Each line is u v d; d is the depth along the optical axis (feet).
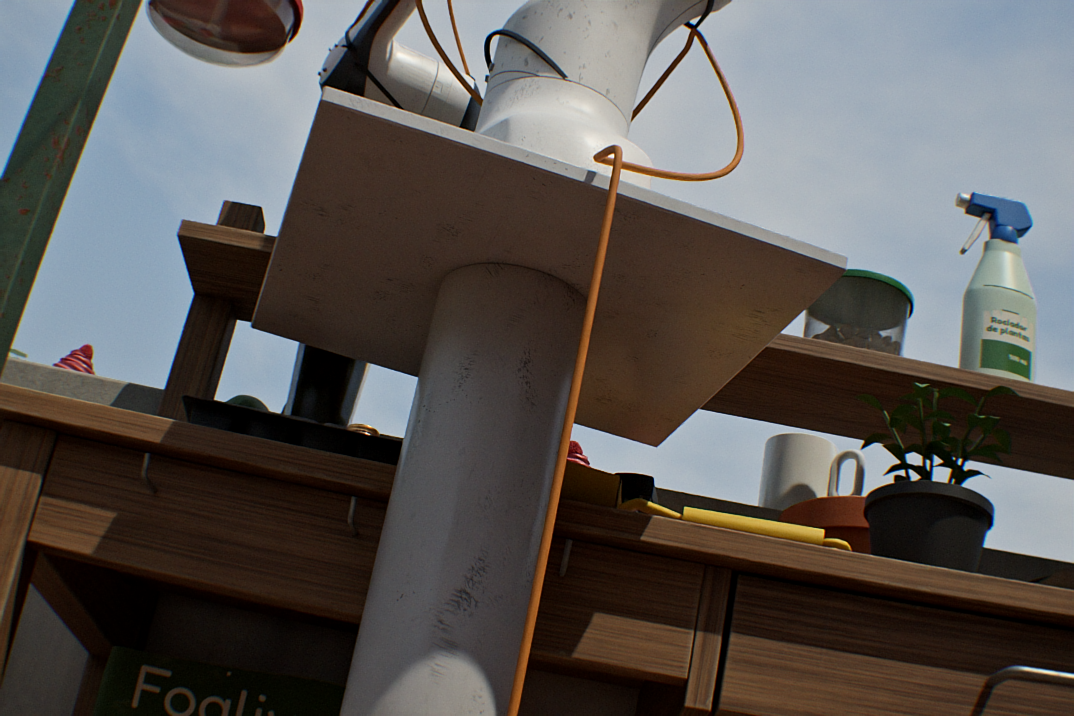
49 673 4.852
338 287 3.609
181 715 3.926
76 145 3.632
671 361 3.633
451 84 5.527
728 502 5.190
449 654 2.980
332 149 3.071
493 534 3.102
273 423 3.946
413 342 3.799
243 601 4.738
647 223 3.106
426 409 3.262
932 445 4.012
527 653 2.504
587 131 3.243
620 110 3.640
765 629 3.554
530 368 3.267
